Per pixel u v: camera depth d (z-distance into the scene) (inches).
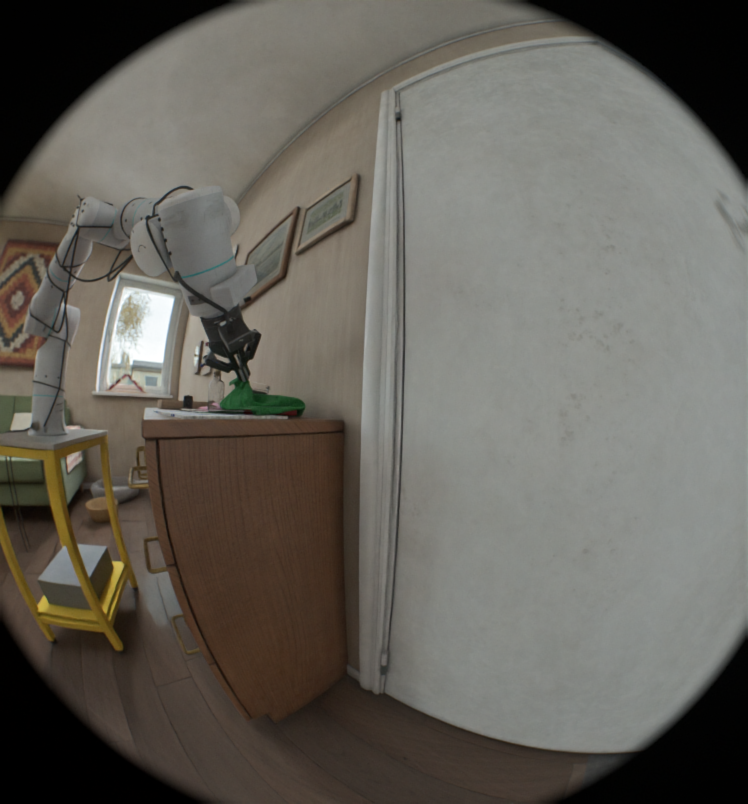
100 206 7.71
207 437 10.95
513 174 10.66
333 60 14.99
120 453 58.40
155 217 7.87
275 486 14.20
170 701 7.23
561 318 10.17
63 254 7.57
